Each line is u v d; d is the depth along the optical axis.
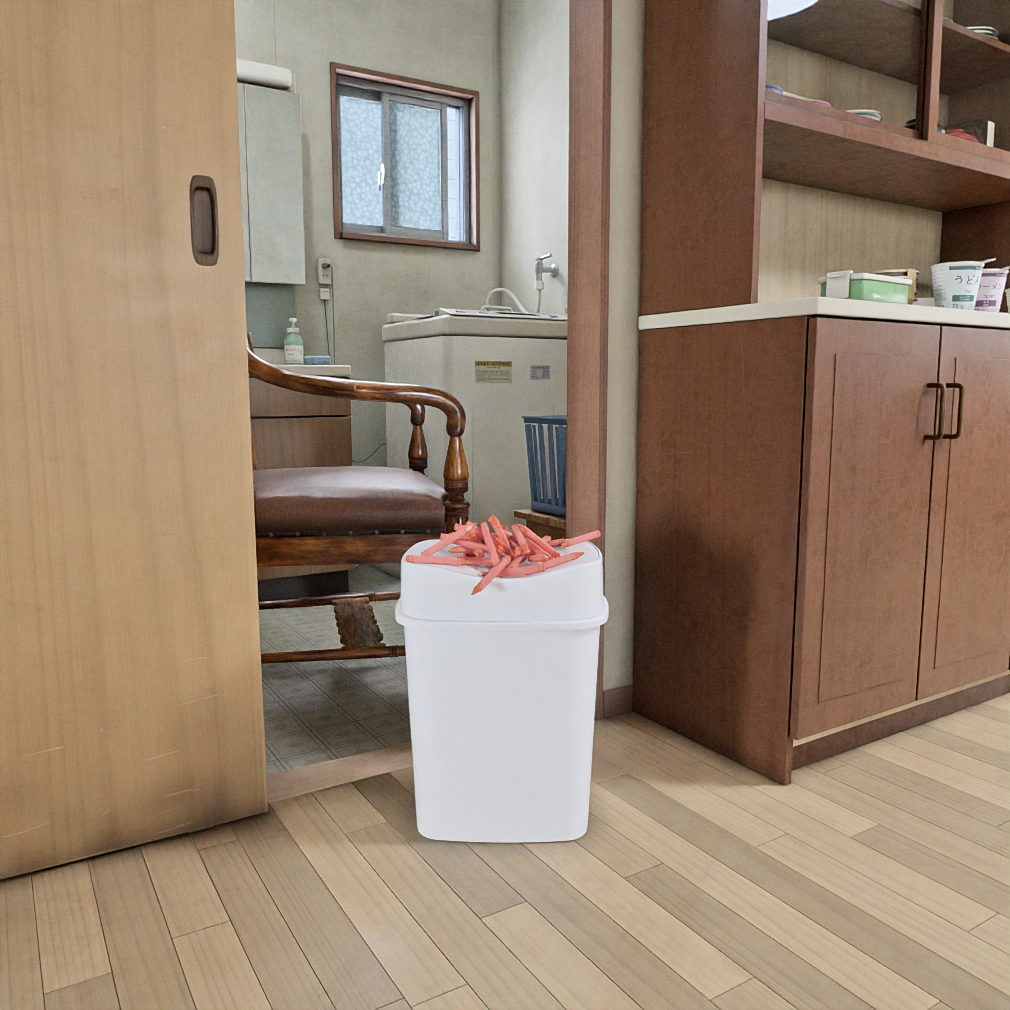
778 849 1.292
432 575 1.246
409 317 3.274
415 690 1.292
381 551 1.740
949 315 1.551
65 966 1.028
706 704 1.652
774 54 1.839
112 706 1.251
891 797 1.454
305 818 1.392
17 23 1.090
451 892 1.185
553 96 3.218
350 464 2.827
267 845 1.308
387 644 2.345
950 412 1.597
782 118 1.471
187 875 1.226
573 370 1.776
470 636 1.254
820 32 1.792
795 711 1.467
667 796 1.464
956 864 1.246
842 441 1.436
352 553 1.733
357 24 3.185
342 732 1.743
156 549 1.258
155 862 1.260
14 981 1.000
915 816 1.388
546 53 3.235
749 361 1.496
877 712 1.585
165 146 1.200
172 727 1.301
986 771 1.549
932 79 1.689
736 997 0.976
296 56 3.082
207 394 1.271
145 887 1.195
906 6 1.686
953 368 1.586
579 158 1.705
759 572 1.512
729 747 1.607
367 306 3.337
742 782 1.517
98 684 1.237
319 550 1.723
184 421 1.258
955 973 1.011
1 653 1.166
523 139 3.412
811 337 1.382
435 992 0.986
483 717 1.276
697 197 1.572
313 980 1.007
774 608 1.488
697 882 1.207
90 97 1.144
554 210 3.268
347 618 2.035
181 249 1.228
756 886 1.196
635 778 1.533
